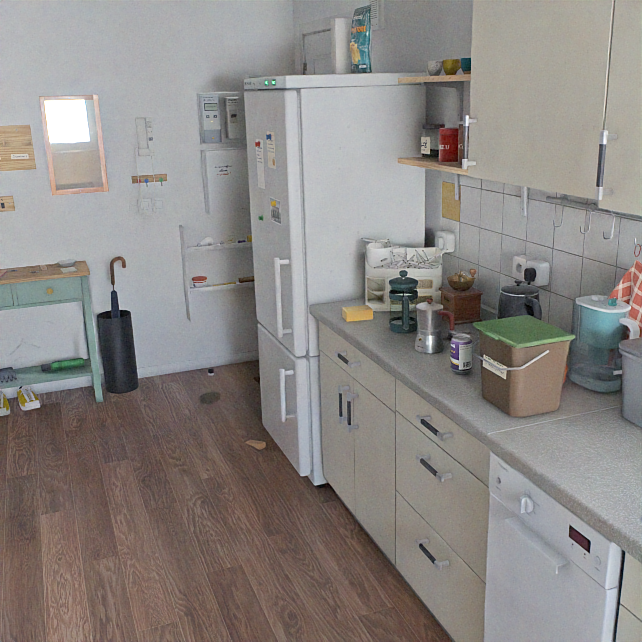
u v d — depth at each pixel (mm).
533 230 2620
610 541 1536
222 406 4370
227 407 4354
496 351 2007
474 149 2316
